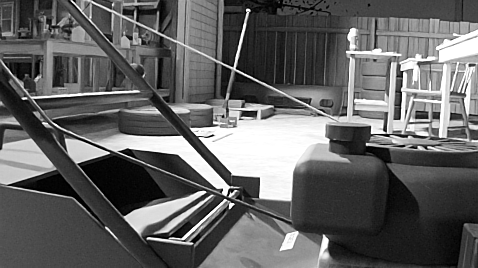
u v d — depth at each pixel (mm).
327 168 540
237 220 788
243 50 10084
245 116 6401
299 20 9760
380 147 591
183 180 591
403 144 632
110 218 531
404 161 572
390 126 4449
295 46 9842
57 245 583
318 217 545
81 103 689
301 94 7564
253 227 785
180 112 4127
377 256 570
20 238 595
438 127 5930
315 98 7487
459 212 532
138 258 529
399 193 549
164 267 529
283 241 776
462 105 4086
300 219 552
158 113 4007
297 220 554
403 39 9350
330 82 9772
